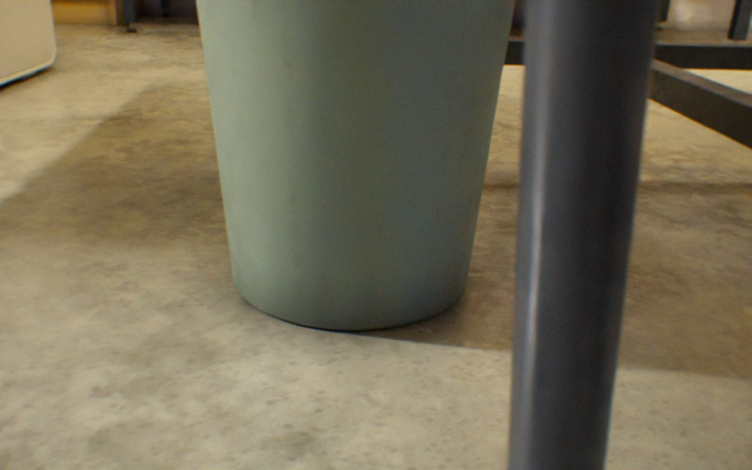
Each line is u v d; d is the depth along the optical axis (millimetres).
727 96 554
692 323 540
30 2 1332
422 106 446
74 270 592
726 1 2625
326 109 438
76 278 579
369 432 408
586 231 115
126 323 514
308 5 412
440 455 391
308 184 464
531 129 115
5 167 845
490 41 464
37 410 417
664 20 2560
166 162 884
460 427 415
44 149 920
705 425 424
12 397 428
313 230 478
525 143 117
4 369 455
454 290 546
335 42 420
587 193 112
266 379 454
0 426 403
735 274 626
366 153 451
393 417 422
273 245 496
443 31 431
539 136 113
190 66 1548
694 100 600
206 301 549
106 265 603
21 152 905
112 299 547
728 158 983
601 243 116
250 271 526
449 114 460
